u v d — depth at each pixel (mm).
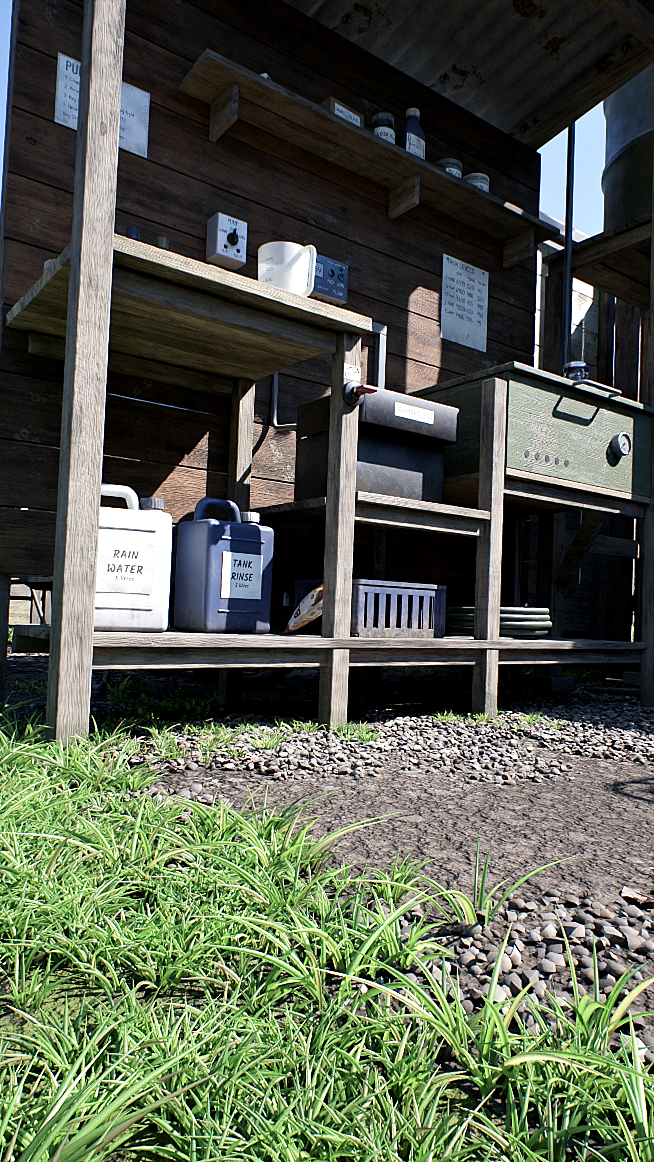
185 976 512
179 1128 365
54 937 523
